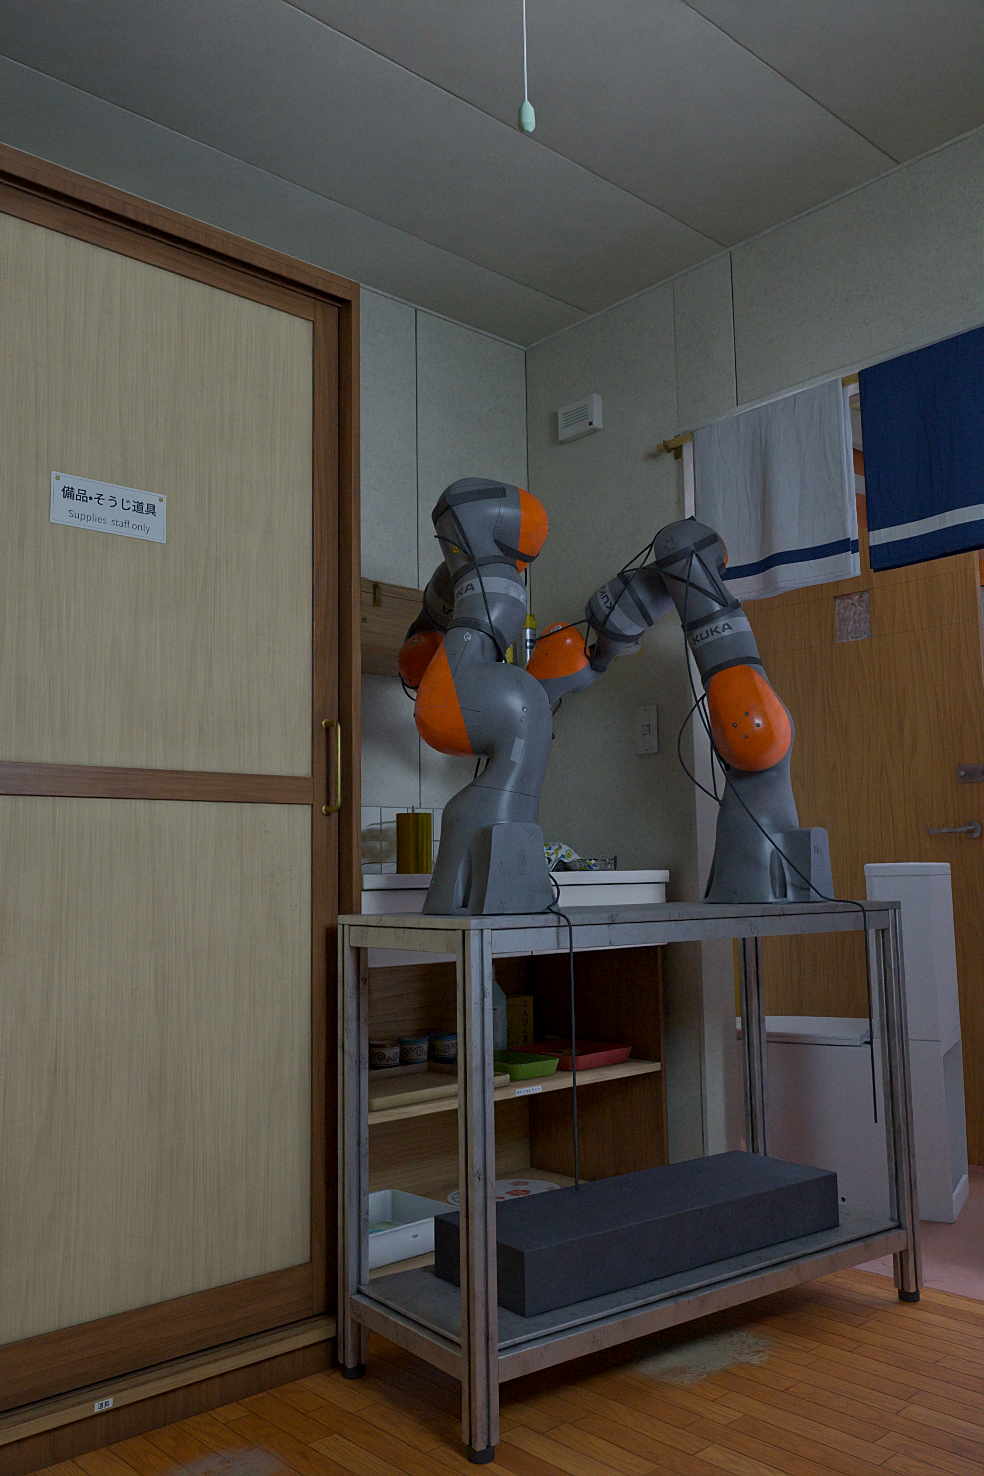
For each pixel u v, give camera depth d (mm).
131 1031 1923
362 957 2118
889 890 2961
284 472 2234
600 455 3190
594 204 2707
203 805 2051
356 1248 2051
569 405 3242
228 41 2161
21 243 1935
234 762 2100
